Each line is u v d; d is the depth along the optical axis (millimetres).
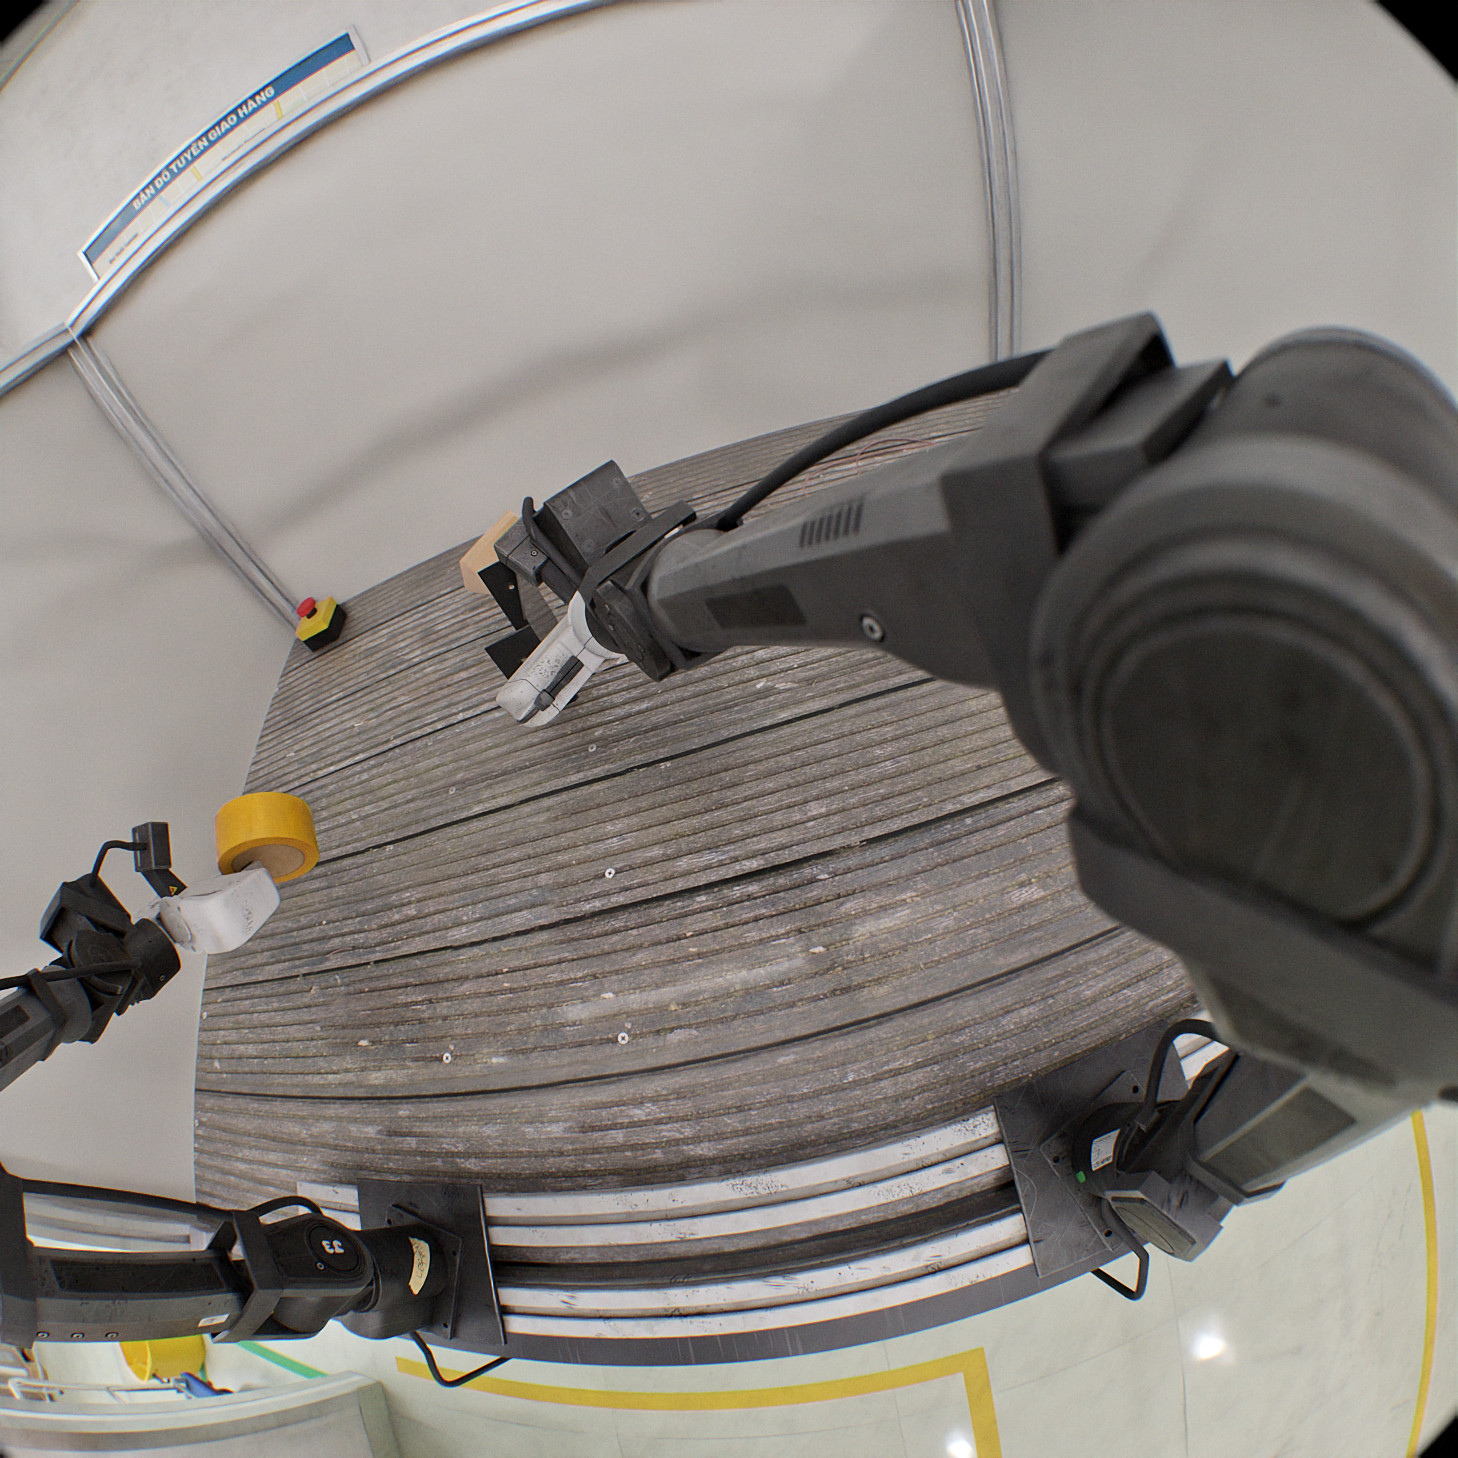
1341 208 133
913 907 440
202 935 371
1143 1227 158
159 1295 107
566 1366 785
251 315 521
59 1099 285
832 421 873
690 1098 400
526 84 387
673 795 554
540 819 577
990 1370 620
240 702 788
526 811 587
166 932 353
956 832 464
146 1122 387
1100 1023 348
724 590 175
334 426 710
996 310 719
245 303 502
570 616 413
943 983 402
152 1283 110
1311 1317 358
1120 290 477
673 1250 334
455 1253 316
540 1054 444
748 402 842
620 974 469
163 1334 97
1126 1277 645
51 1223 180
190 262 411
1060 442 60
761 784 537
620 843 539
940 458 100
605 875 525
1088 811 71
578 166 501
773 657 617
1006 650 80
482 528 933
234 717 768
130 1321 81
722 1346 284
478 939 518
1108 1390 495
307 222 449
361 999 509
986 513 70
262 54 289
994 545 71
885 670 572
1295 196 170
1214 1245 602
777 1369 729
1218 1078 138
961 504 73
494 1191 381
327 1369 761
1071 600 53
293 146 350
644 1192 333
